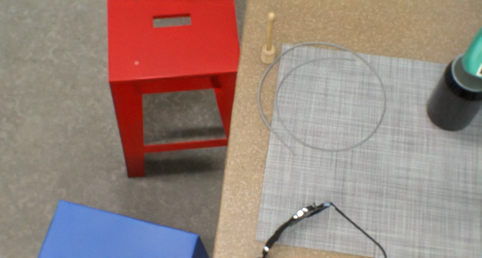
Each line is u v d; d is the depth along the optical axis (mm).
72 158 1740
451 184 933
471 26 1038
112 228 1203
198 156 1747
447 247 898
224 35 1366
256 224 908
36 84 1824
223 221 910
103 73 1840
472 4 1054
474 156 950
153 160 1741
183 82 1351
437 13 1047
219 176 1726
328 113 974
